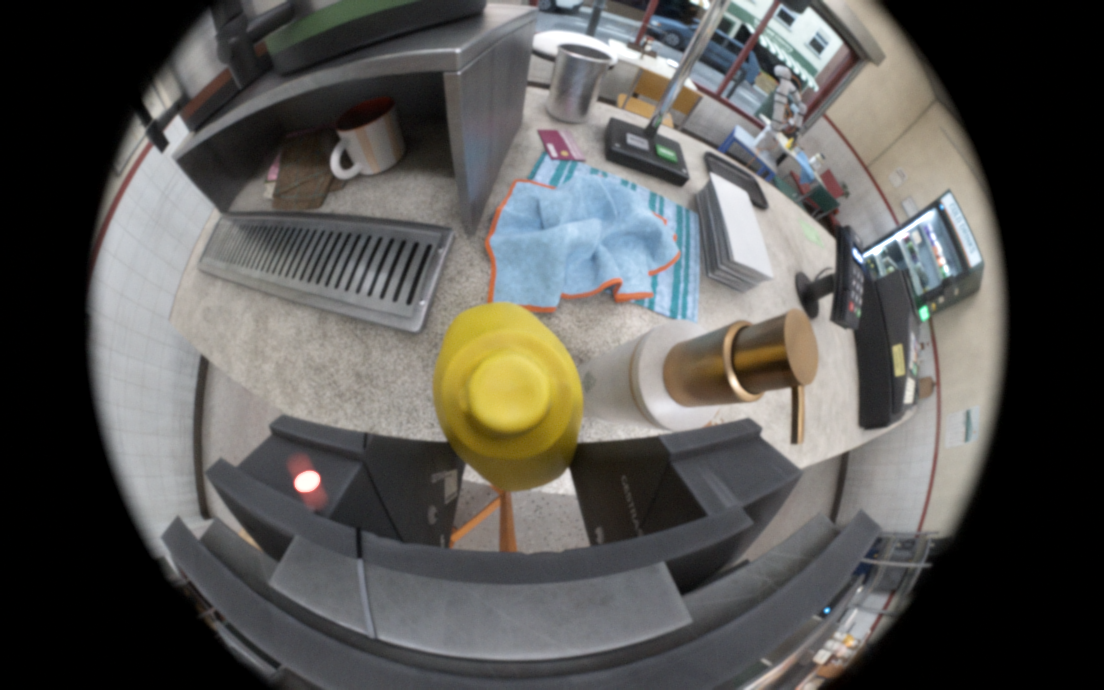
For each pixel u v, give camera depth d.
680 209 0.344
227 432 0.711
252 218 0.222
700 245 0.334
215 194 0.178
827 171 1.405
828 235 0.498
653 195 0.341
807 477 1.224
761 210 0.411
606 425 0.242
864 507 0.760
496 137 0.241
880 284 0.309
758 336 0.064
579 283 0.274
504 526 0.598
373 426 0.205
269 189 0.241
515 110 0.282
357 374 0.216
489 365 0.056
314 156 0.240
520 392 0.057
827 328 0.359
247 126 0.183
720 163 0.427
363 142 0.228
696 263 0.316
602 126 0.387
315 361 0.209
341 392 0.207
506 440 0.069
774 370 0.057
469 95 0.133
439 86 0.282
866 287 0.352
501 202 0.299
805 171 1.245
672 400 0.107
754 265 0.269
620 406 0.132
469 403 0.054
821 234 0.479
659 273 0.299
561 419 0.074
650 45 0.991
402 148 0.288
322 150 0.245
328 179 0.259
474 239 0.278
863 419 0.301
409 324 0.225
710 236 0.319
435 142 0.318
